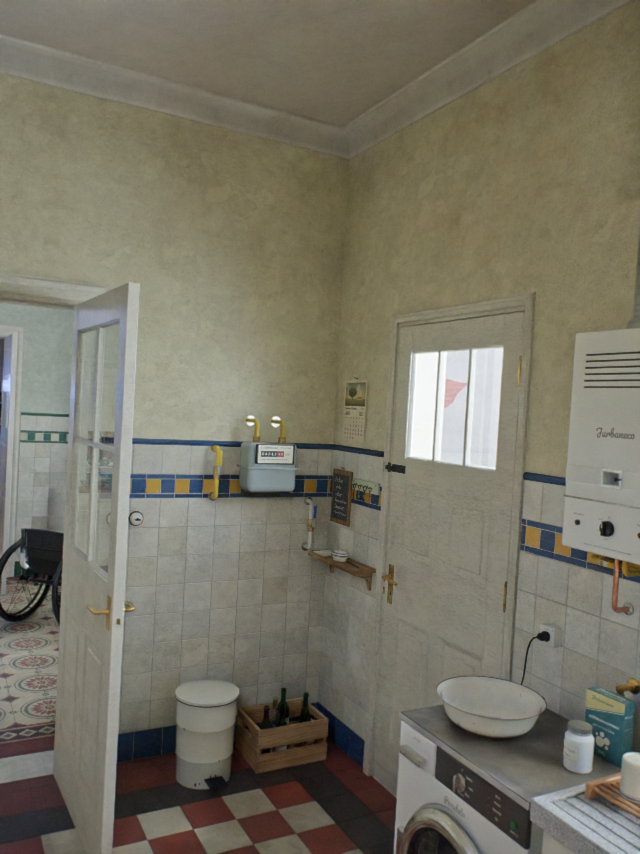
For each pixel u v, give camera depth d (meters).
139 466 3.623
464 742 2.219
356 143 4.002
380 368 3.731
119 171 3.509
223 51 3.169
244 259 3.835
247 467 3.720
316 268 4.038
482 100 3.089
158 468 3.669
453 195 3.243
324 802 3.392
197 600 3.804
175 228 3.652
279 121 3.838
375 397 3.764
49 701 4.336
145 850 2.956
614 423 2.137
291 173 3.936
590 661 2.469
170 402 3.687
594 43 2.560
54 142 3.364
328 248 4.067
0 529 6.835
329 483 4.141
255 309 3.879
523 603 2.758
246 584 3.931
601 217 2.504
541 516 2.695
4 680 4.613
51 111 3.351
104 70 3.379
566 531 2.285
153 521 3.671
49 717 4.122
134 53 3.233
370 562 3.735
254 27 2.953
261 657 3.996
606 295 2.473
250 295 3.861
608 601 2.412
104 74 3.402
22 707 4.233
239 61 3.253
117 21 2.966
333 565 3.774
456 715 2.244
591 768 2.074
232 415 3.849
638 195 2.373
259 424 3.925
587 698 2.210
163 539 3.700
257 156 3.839
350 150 4.069
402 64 3.195
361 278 3.934
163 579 3.711
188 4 2.809
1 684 4.547
